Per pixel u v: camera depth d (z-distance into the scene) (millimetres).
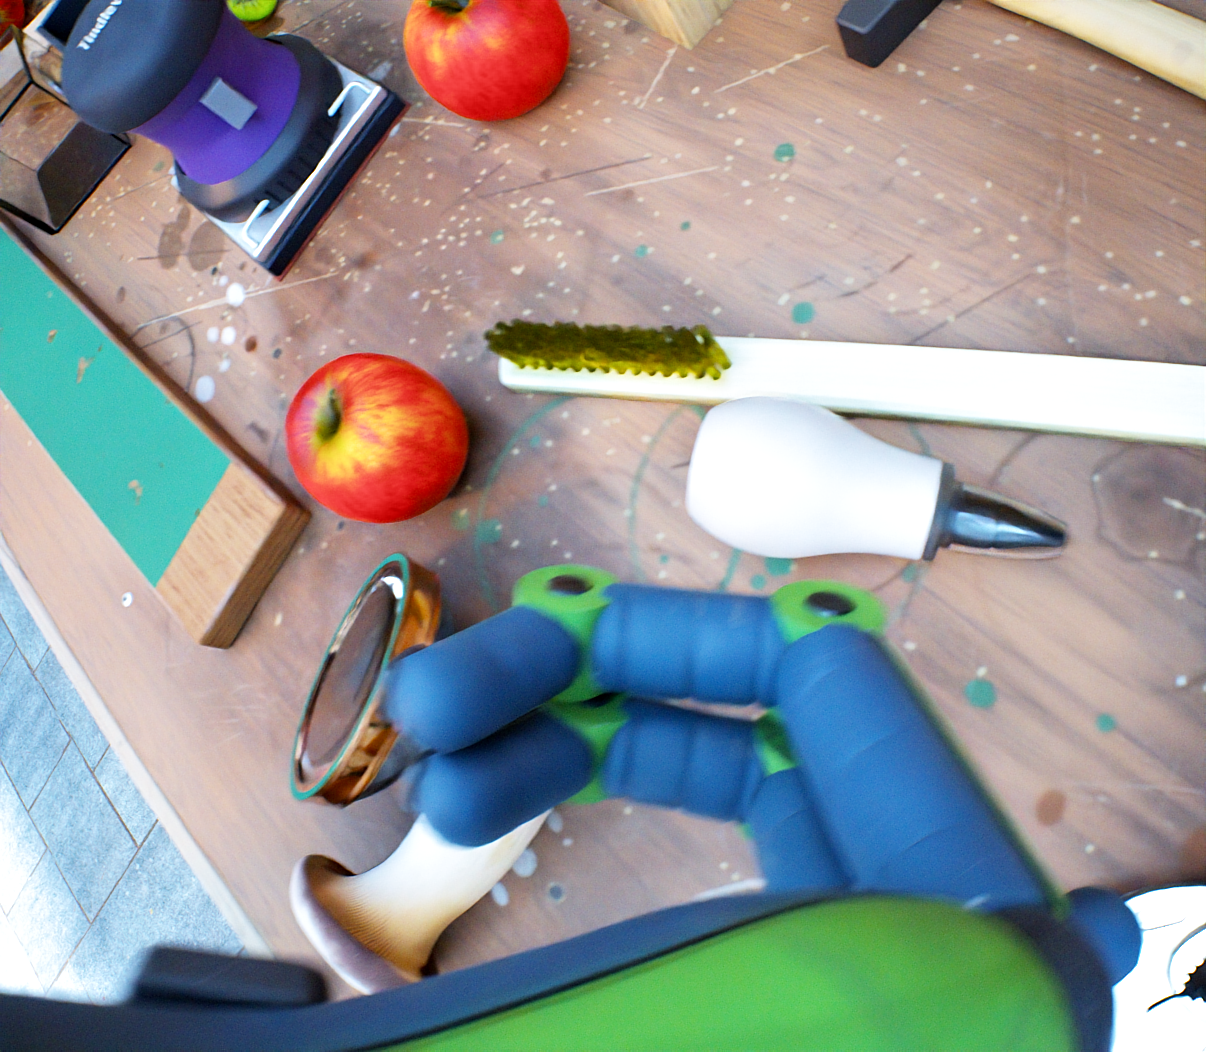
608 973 58
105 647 460
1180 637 261
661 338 333
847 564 310
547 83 389
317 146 434
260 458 439
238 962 61
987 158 318
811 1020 55
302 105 424
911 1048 56
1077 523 281
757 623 129
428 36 370
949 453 303
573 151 399
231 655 420
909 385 302
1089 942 75
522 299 392
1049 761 269
